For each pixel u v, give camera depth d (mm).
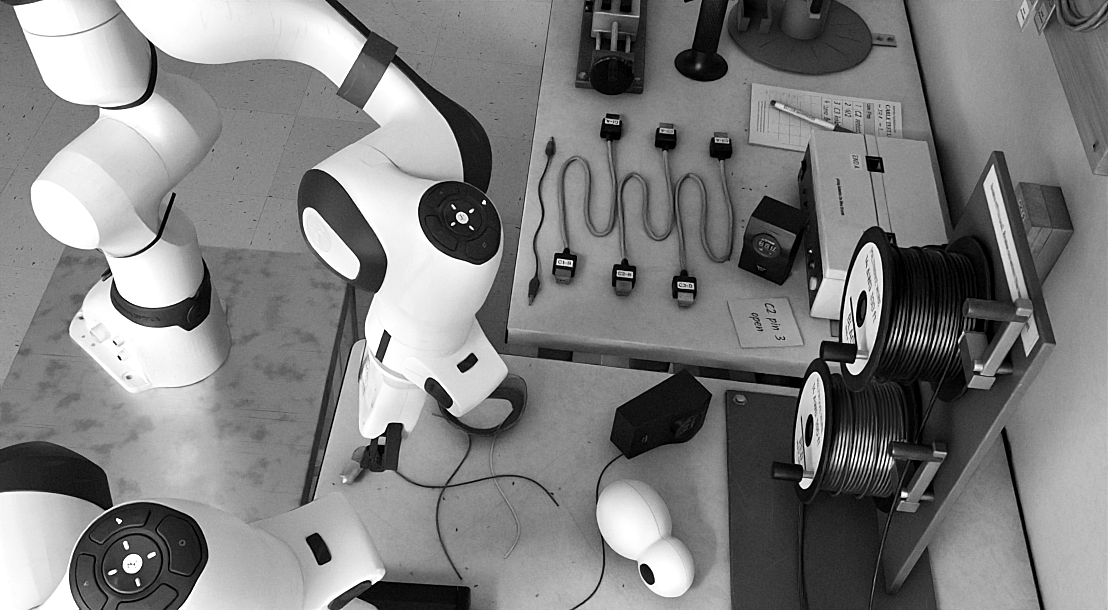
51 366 1532
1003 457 1279
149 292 1399
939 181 1582
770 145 1616
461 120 972
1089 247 1157
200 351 1503
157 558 600
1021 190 1232
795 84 1715
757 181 1569
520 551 1180
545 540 1189
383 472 1237
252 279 1648
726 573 1171
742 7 1782
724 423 1296
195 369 1512
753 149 1613
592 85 1653
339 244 916
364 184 906
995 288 964
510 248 2610
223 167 2756
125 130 1263
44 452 688
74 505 679
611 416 1297
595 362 2399
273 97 2938
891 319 974
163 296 1409
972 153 1516
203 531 615
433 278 882
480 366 992
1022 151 1353
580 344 1385
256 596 650
